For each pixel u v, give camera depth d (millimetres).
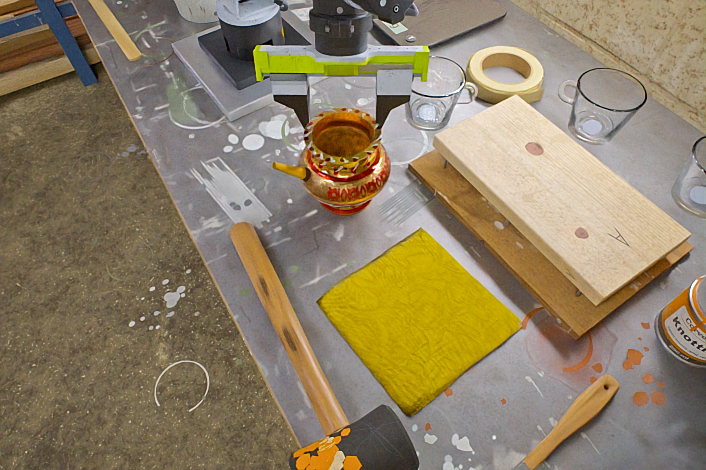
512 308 538
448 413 476
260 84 734
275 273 542
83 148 1911
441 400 483
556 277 546
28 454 1275
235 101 713
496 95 714
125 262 1609
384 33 810
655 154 667
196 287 1552
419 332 519
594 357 505
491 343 511
